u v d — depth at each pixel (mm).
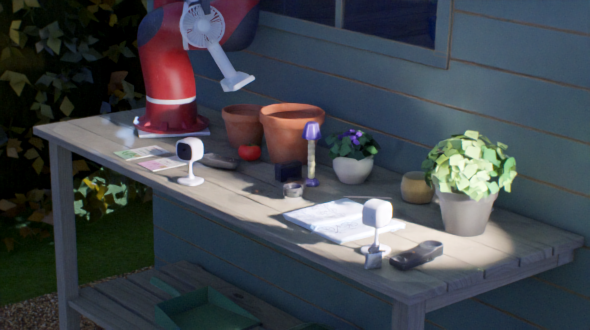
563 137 2472
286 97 3174
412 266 2262
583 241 2473
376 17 4241
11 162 4480
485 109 2619
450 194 2415
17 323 3934
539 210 2560
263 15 3160
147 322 3249
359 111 2953
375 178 2831
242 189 2735
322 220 2488
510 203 2621
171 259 3833
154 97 3155
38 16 4352
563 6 2397
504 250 2387
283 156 2903
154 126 3175
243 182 2786
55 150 3225
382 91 2871
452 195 2413
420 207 2632
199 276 3567
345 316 3175
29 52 4369
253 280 3486
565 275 2543
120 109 4921
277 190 2732
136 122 3216
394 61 2814
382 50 2825
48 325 3918
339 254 2350
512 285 2671
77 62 4530
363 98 2931
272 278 3406
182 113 3165
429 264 2307
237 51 3304
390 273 2259
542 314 2620
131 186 5046
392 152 2888
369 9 4207
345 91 2978
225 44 3018
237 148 3056
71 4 4271
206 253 3658
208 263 3662
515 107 2550
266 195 2695
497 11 2534
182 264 3658
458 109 2688
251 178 2817
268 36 3177
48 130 3197
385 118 2883
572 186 2477
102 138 3130
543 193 2541
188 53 3499
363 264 2301
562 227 2521
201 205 2650
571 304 2549
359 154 2723
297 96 3136
